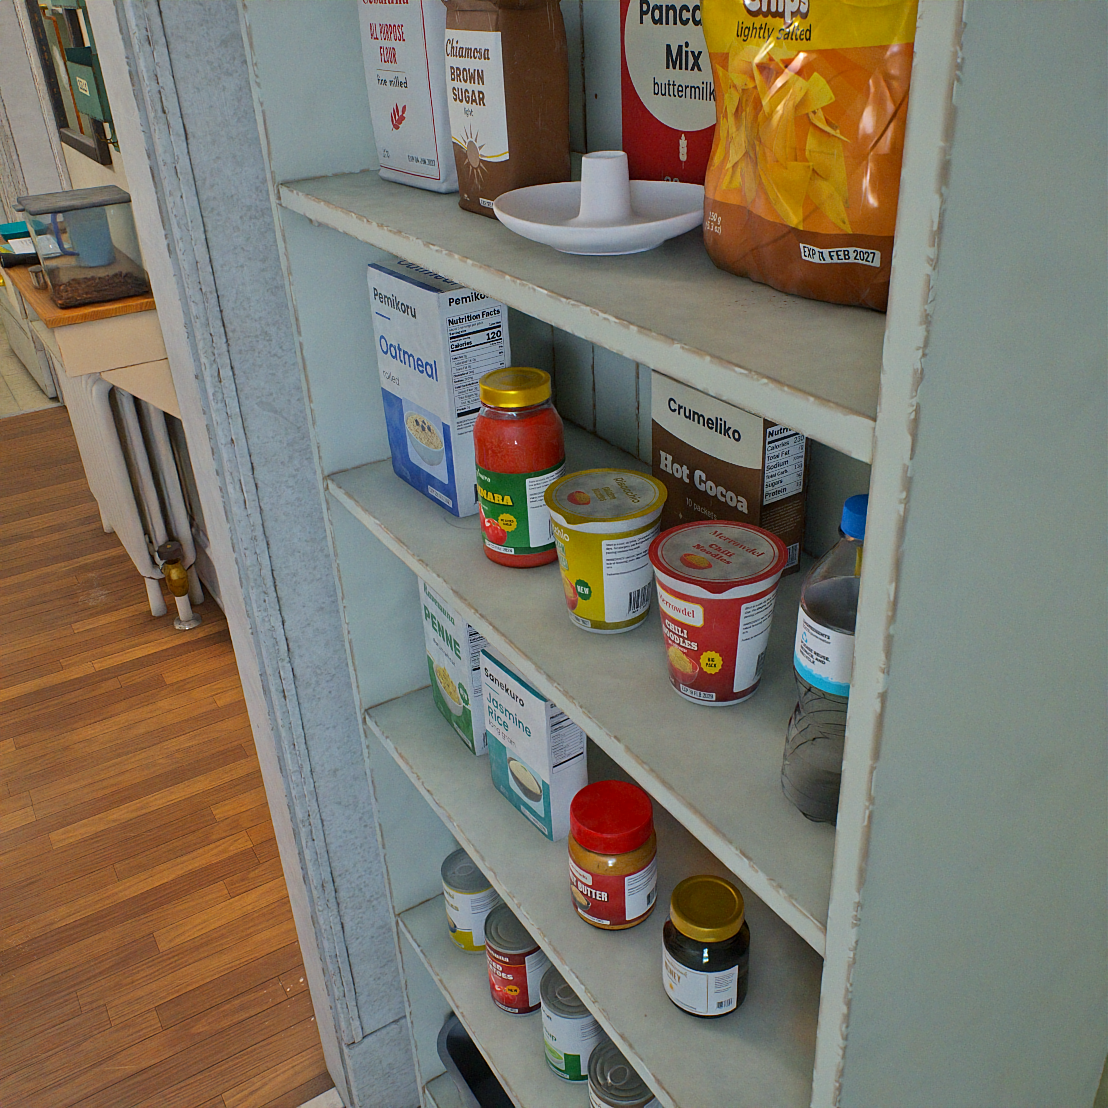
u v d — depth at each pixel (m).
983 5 0.359
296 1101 1.734
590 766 1.173
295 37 0.959
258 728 1.406
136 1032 1.862
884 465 0.443
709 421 0.881
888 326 0.420
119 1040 1.850
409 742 1.225
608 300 0.618
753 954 0.946
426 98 0.879
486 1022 1.288
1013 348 0.437
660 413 0.936
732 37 0.581
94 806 2.371
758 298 0.606
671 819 1.096
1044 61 0.383
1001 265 0.413
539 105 0.766
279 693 1.290
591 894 0.957
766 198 0.579
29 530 3.571
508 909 1.299
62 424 4.401
